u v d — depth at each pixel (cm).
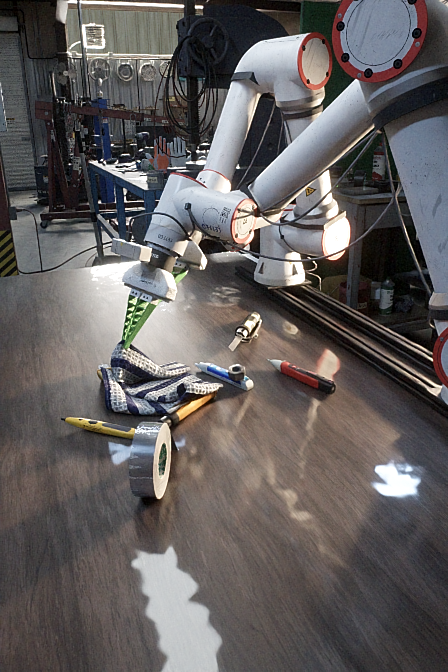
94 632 51.9
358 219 218.4
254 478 74.5
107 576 58.5
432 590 55.8
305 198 129.6
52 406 94.3
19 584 57.5
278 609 54.1
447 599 54.6
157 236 94.5
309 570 58.9
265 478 74.4
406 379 96.6
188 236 95.8
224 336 123.5
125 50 1024.9
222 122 124.6
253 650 49.8
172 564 60.1
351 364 108.3
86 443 83.3
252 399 95.5
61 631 52.0
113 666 48.5
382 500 69.5
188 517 67.3
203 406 93.5
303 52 109.0
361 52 61.7
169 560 60.6
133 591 56.6
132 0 985.4
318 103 117.9
